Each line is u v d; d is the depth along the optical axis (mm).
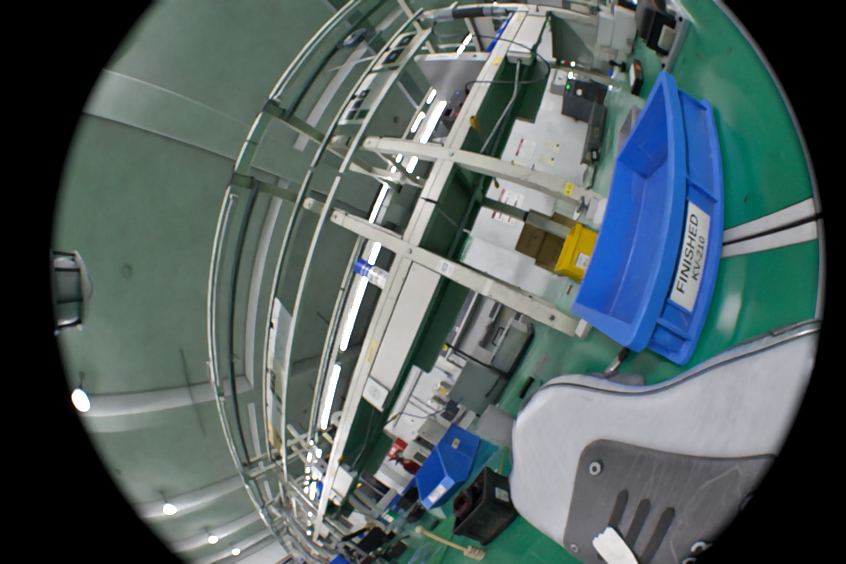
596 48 538
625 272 269
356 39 498
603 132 802
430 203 590
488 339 3476
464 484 474
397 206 3409
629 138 213
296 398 3171
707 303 79
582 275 471
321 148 786
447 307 937
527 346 994
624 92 437
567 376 50
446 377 3747
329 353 1406
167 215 863
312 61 1394
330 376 1547
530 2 3015
